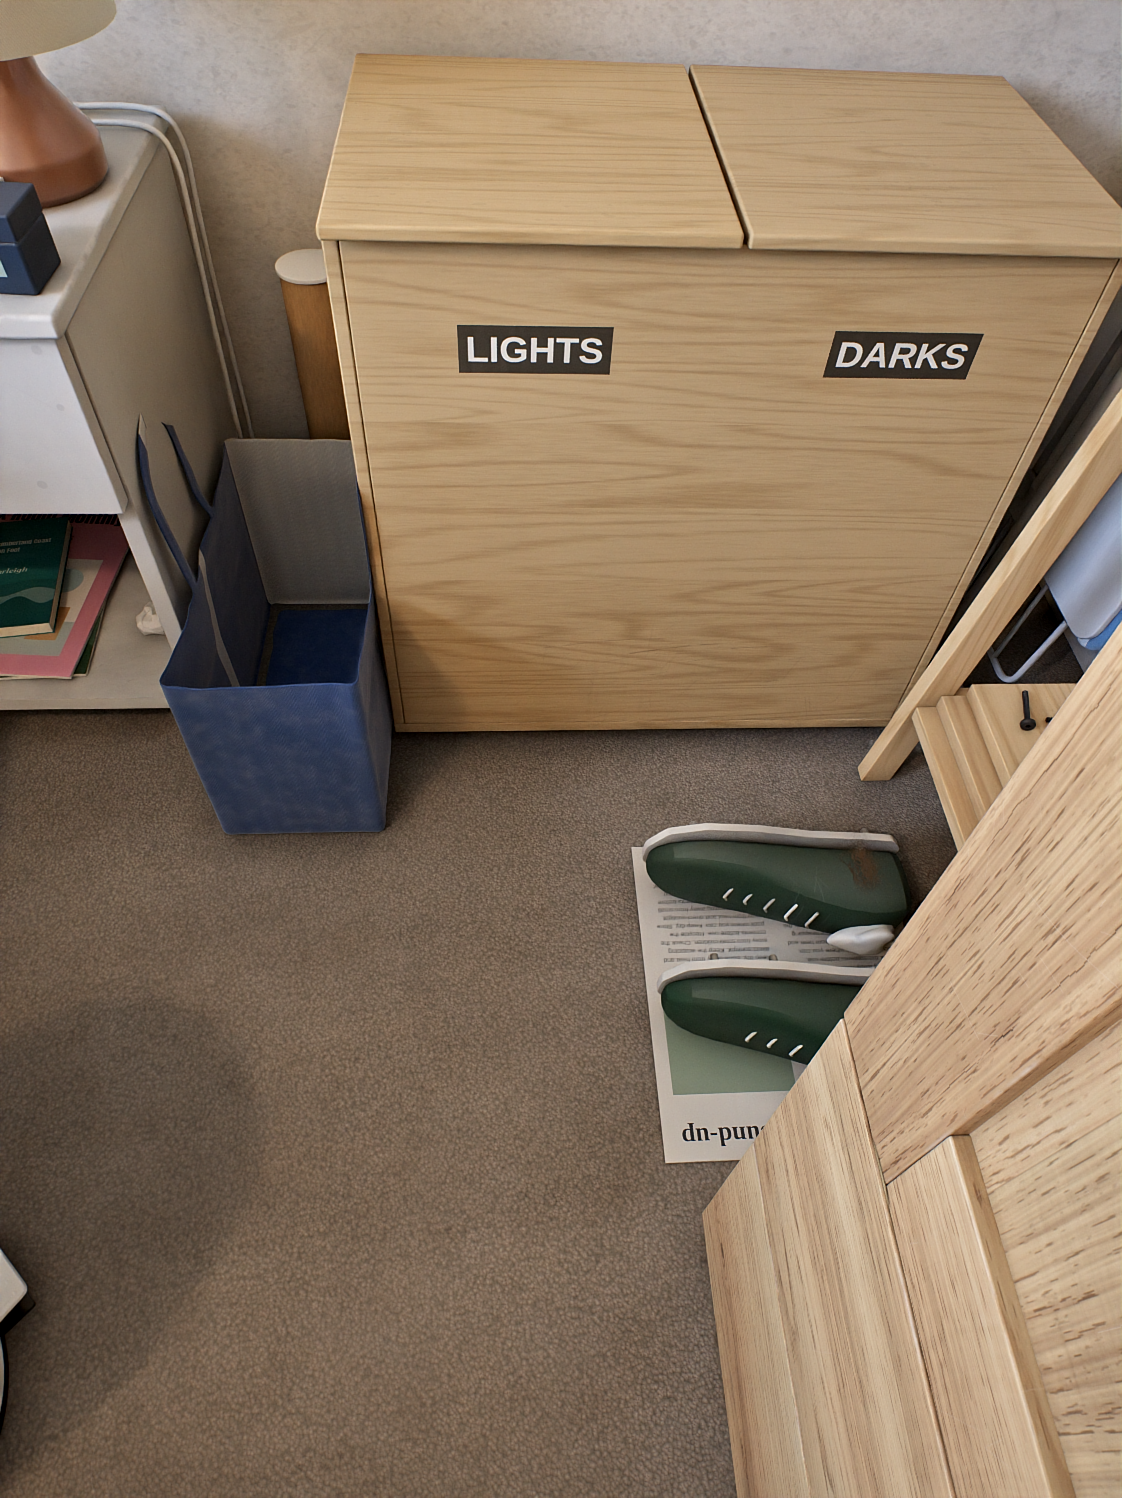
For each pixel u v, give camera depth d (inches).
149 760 43.53
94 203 29.97
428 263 27.28
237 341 42.99
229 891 39.69
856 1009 16.76
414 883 40.30
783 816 43.19
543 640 39.75
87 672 40.90
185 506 37.66
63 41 26.09
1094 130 37.79
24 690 40.24
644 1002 37.55
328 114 36.07
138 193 33.00
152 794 42.42
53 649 41.17
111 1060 35.27
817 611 39.20
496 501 34.02
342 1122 34.30
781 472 33.63
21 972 37.17
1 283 26.16
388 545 35.35
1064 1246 11.11
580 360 29.86
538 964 38.33
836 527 35.73
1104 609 38.95
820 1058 18.70
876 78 34.40
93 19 26.73
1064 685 39.47
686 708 43.75
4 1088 34.49
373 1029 36.42
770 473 33.64
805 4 34.07
